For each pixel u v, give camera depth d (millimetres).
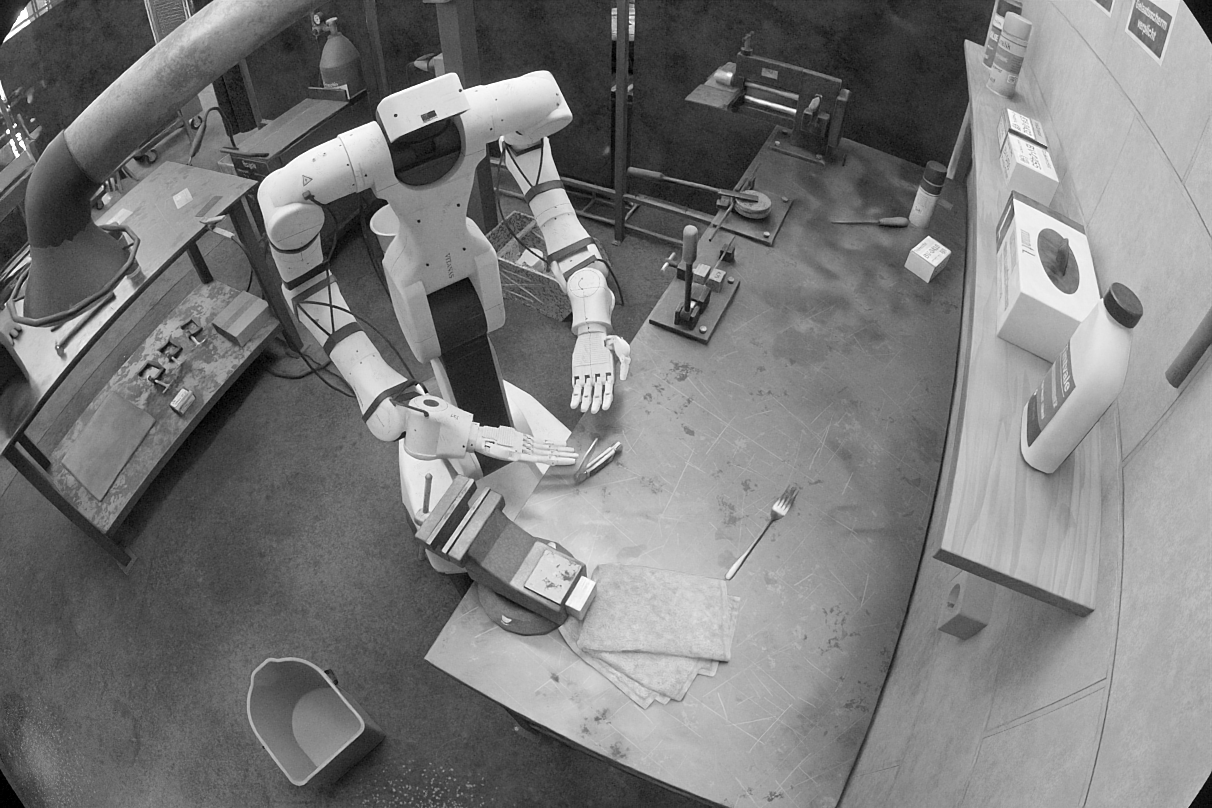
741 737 870
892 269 1522
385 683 1740
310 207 855
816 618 986
